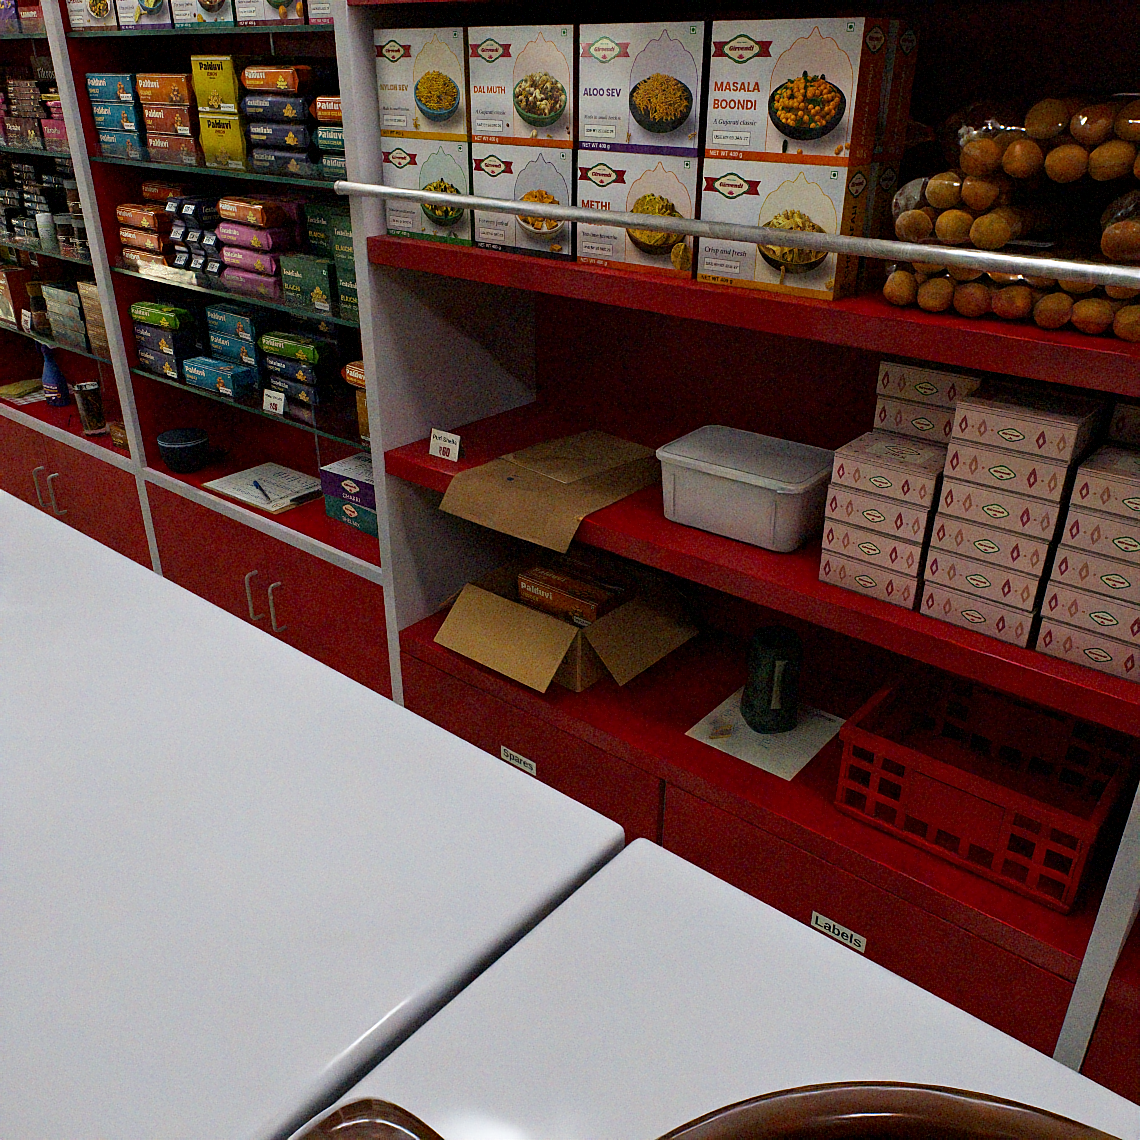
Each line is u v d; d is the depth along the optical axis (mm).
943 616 1244
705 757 1597
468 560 2049
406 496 1863
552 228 1424
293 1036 238
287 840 299
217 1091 226
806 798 1509
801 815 1474
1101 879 1361
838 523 1297
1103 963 1218
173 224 2302
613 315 1869
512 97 1393
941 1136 92
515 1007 246
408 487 1860
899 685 1531
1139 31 1220
